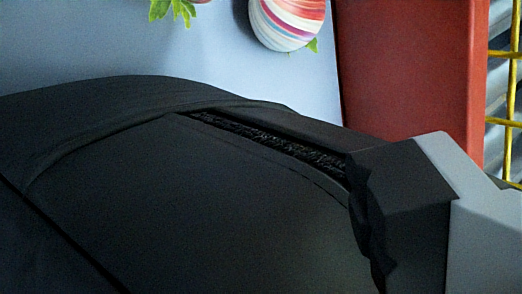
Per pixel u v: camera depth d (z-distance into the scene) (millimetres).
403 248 64
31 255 104
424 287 68
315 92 330
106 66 227
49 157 122
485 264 60
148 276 84
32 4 200
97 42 221
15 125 146
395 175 66
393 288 67
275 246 87
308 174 108
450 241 63
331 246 91
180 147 123
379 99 332
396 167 67
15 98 170
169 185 105
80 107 155
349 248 92
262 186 103
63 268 95
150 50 240
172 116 144
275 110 165
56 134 137
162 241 89
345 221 98
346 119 361
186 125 137
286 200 99
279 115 155
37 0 201
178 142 126
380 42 312
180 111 150
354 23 320
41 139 136
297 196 101
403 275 66
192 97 170
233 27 271
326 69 332
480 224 58
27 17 199
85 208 103
